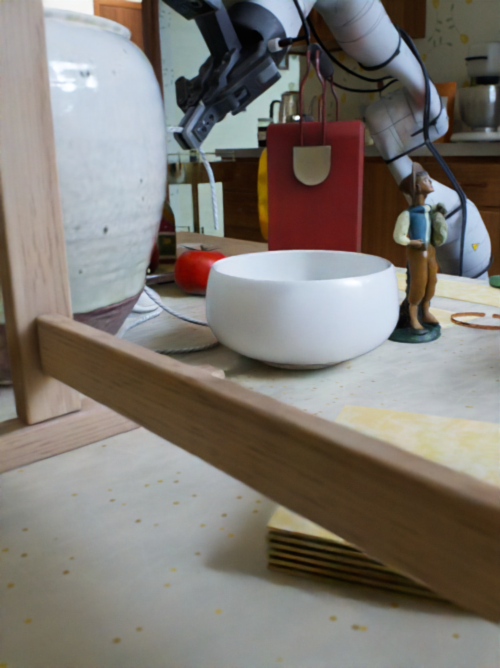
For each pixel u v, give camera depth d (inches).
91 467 14.08
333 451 7.63
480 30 107.45
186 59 178.93
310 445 7.92
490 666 8.44
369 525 7.42
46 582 10.35
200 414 9.64
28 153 13.00
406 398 17.54
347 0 30.93
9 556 11.03
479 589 6.43
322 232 28.50
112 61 16.29
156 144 18.09
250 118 196.20
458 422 14.02
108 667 8.60
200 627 9.32
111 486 13.27
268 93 198.64
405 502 6.95
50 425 14.35
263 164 29.86
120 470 13.92
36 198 13.27
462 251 40.46
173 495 12.86
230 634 9.17
